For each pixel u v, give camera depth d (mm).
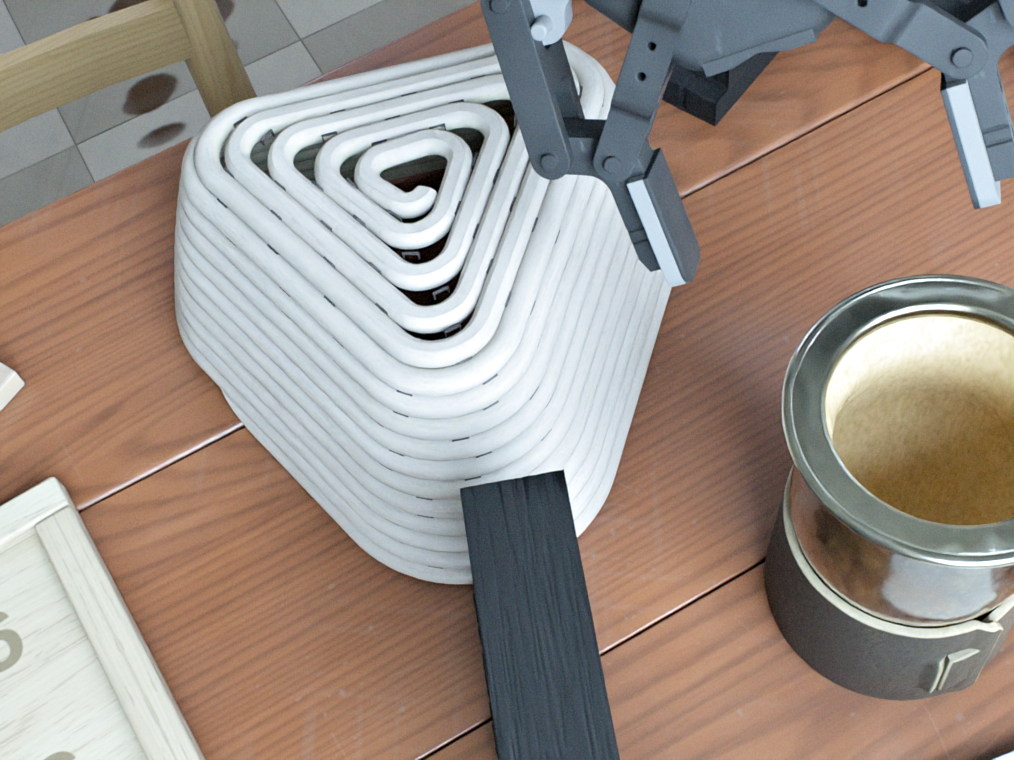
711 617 499
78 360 587
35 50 858
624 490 528
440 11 1704
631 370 534
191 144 516
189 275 530
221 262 507
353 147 501
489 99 511
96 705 502
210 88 924
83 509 552
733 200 593
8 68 855
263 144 509
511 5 374
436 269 465
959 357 417
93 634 508
